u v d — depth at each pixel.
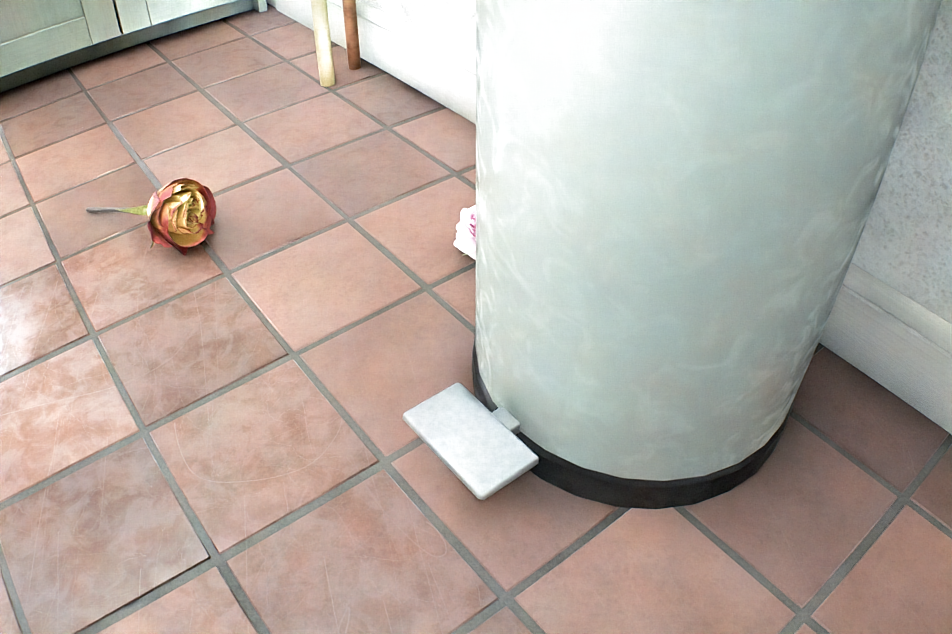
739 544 0.564
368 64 1.223
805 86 0.348
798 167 0.382
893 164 0.590
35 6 1.132
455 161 0.986
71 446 0.635
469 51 1.008
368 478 0.617
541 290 0.497
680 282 0.437
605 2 0.349
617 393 0.514
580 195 0.428
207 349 0.729
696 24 0.335
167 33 1.360
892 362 0.666
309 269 0.821
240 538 0.572
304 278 0.809
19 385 0.689
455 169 0.971
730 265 0.424
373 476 0.618
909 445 0.630
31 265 0.832
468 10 0.969
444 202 0.915
